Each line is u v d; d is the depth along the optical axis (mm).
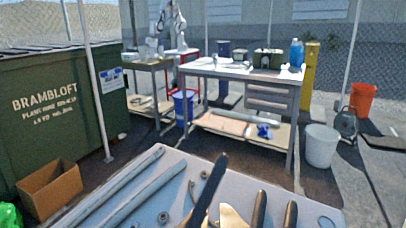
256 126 2257
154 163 606
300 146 2206
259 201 428
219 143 2329
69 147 1880
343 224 403
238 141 2352
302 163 1945
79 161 2106
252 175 1826
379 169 1816
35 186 1605
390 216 1377
